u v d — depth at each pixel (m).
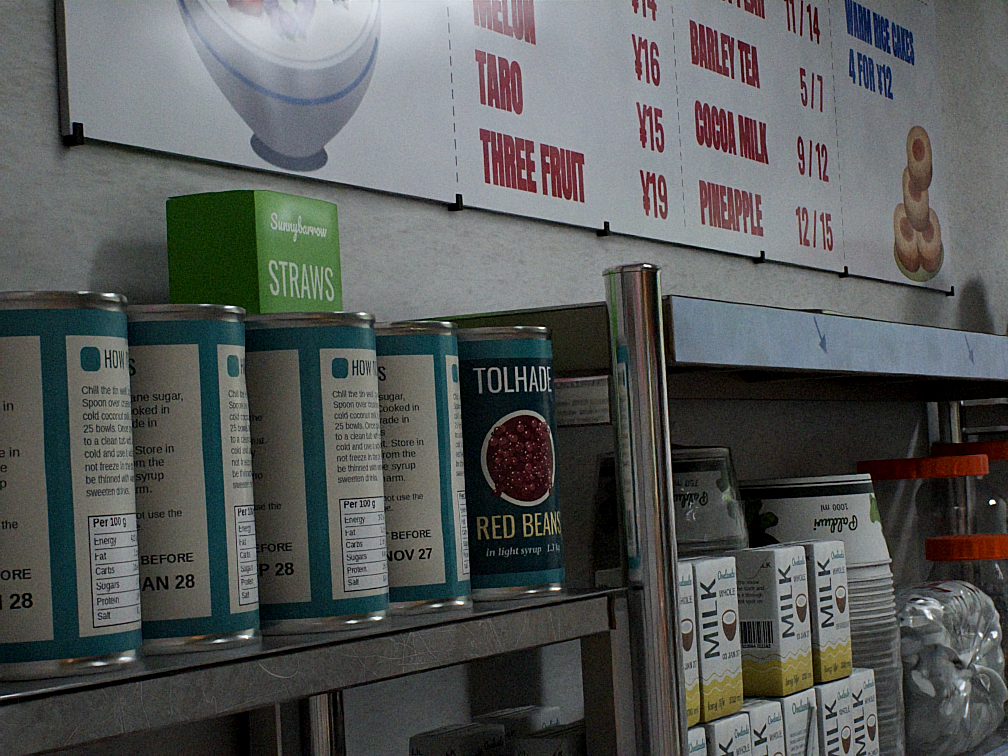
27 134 1.332
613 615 1.339
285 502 1.098
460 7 1.834
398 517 1.200
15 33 1.328
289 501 1.098
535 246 1.948
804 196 2.585
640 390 1.380
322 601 1.099
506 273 1.894
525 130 1.928
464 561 1.232
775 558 1.622
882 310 2.854
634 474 1.379
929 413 3.013
